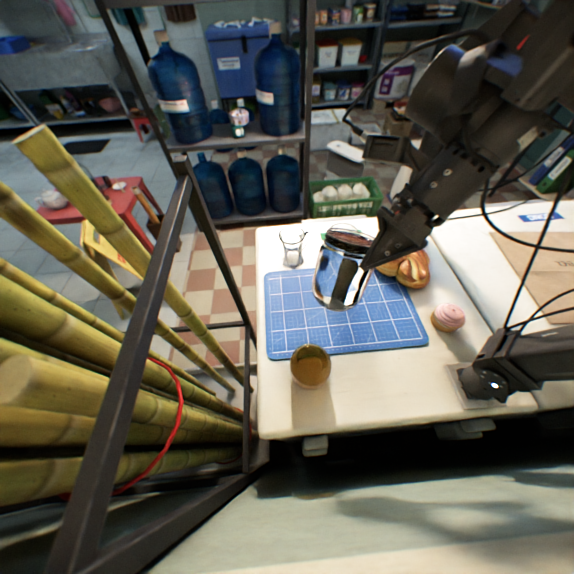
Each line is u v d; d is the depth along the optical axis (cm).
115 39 105.9
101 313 158.8
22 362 16.2
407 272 56.1
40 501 56.8
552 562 14.6
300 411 44.0
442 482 39.5
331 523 25.6
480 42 37.0
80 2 269.8
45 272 182.4
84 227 119.5
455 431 47.9
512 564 14.8
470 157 22.8
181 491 60.7
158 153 290.2
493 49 19.1
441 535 19.9
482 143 21.4
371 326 53.0
